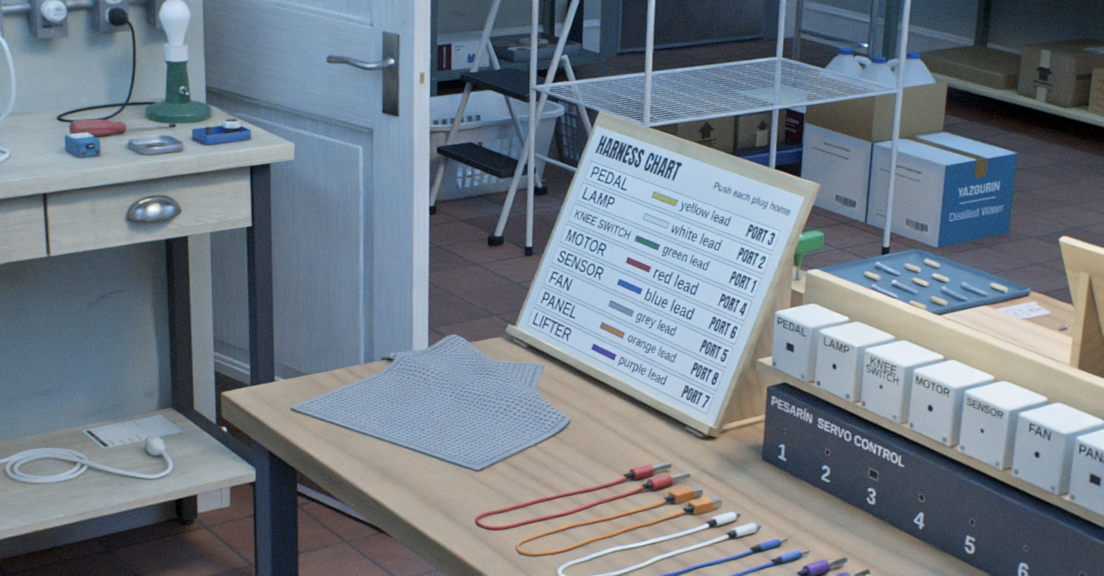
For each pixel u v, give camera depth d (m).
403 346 3.899
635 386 2.518
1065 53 7.472
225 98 4.126
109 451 3.794
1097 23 7.999
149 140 3.494
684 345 2.470
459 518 2.163
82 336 3.897
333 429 2.395
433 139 6.401
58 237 3.357
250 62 4.022
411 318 3.863
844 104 6.388
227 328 4.296
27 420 3.881
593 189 2.672
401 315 3.882
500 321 5.373
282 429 2.390
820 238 2.774
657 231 2.557
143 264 3.928
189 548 3.989
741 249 2.436
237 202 3.535
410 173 3.769
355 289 3.970
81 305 3.876
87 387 3.935
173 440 3.854
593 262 2.636
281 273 4.122
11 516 3.504
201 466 3.738
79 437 3.855
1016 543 2.027
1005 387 2.063
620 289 2.583
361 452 2.330
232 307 4.266
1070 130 7.742
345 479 2.259
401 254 3.840
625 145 2.645
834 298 2.295
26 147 3.448
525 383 2.552
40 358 3.859
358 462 2.302
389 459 2.313
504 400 2.459
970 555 2.085
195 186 3.478
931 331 2.175
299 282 4.088
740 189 2.462
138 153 3.431
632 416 2.464
